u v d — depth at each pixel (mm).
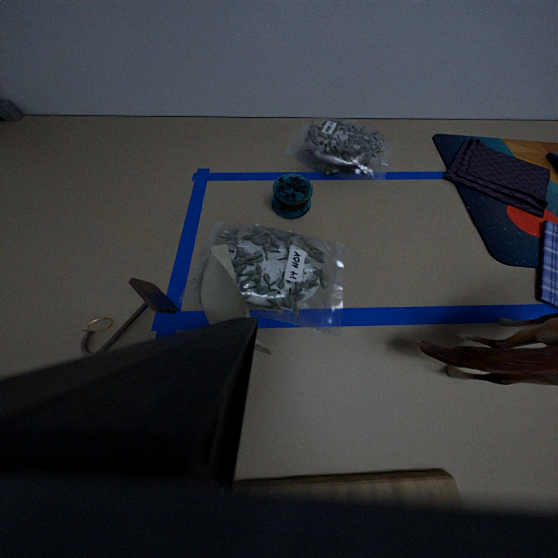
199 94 377
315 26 303
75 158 338
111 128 384
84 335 192
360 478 152
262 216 285
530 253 261
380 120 422
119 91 369
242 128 395
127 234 264
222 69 345
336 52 330
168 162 338
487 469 161
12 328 204
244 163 342
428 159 360
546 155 363
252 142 373
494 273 249
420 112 418
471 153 353
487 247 265
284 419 173
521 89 386
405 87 377
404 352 202
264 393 182
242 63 339
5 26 294
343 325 213
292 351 200
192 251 253
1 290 223
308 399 181
